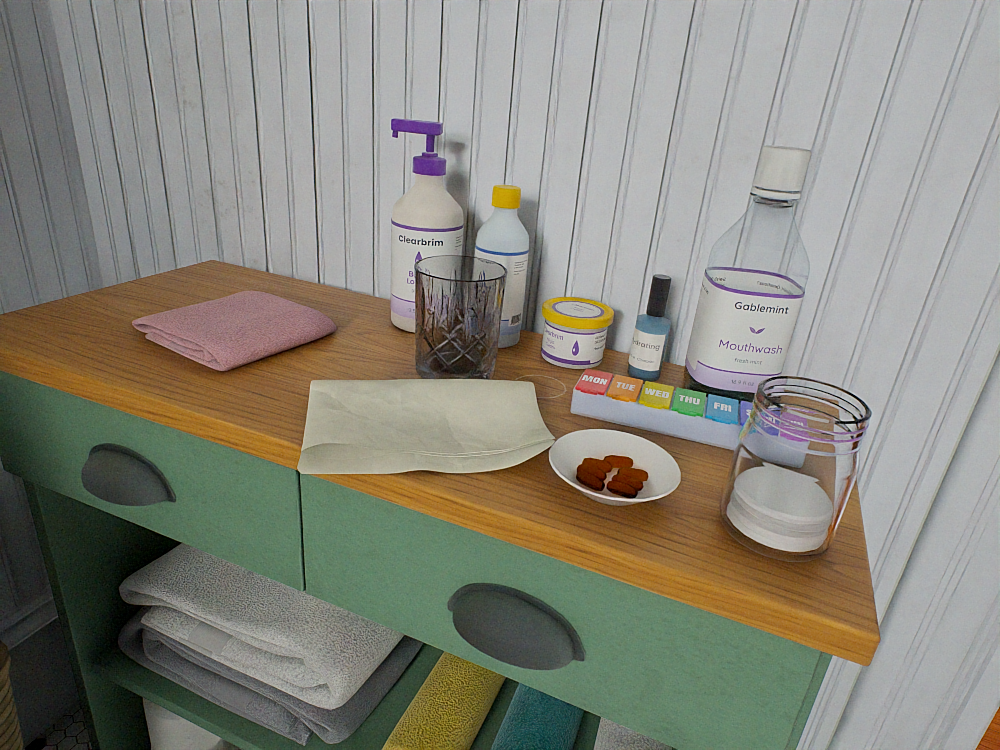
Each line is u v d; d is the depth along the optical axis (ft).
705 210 2.052
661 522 1.372
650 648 1.370
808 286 2.012
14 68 2.734
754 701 1.315
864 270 1.941
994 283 1.826
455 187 2.356
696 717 1.388
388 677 2.566
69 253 3.118
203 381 1.785
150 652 2.594
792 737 1.387
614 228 2.182
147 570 2.542
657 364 2.005
